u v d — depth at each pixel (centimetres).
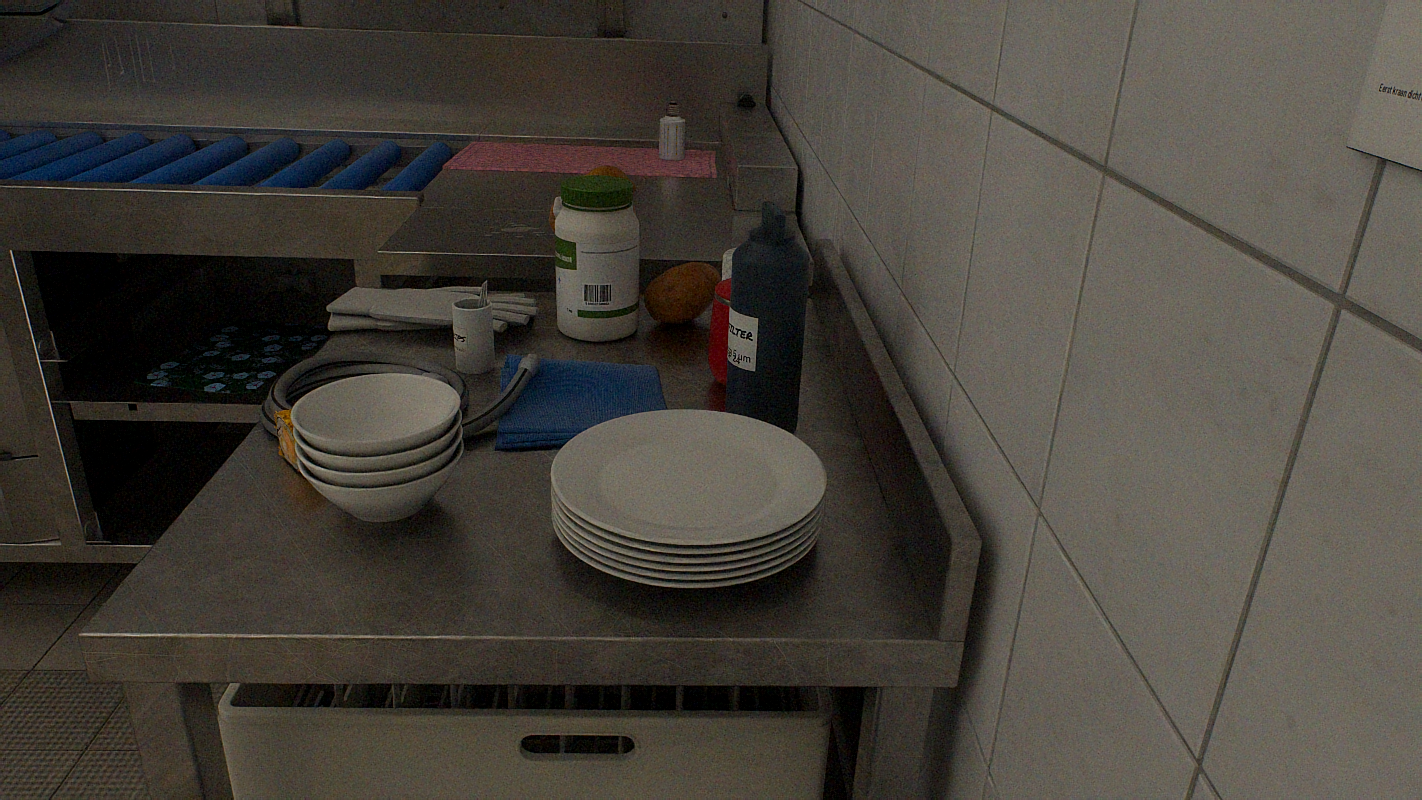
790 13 191.9
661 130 199.2
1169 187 44.6
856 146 120.5
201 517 78.4
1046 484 58.3
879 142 107.2
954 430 77.1
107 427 201.8
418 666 67.2
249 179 186.1
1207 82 41.6
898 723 72.3
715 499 75.7
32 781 163.5
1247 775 37.8
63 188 159.1
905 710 71.8
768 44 235.2
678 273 119.1
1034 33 61.8
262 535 76.5
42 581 212.0
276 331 207.0
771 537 70.4
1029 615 60.6
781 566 72.2
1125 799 47.7
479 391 101.5
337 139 209.7
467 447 90.6
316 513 79.6
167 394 178.6
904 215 95.0
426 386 82.8
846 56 128.7
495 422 95.3
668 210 166.3
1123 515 48.5
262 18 232.5
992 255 68.9
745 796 86.4
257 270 256.6
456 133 212.3
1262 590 37.1
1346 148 33.0
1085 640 52.6
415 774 84.2
